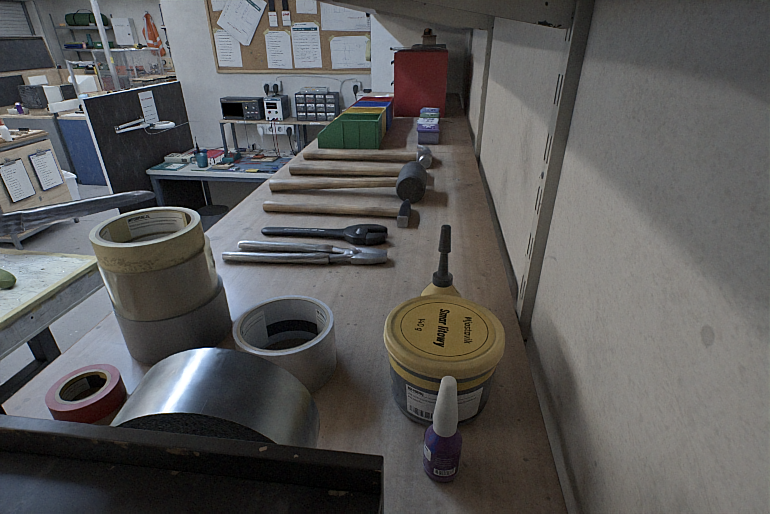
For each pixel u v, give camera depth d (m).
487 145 0.938
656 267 0.212
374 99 1.504
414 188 0.756
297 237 0.649
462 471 0.303
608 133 0.280
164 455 0.145
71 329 2.636
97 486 0.143
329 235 0.640
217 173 2.916
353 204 0.772
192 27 3.154
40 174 3.664
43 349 1.631
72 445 0.149
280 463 0.140
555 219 0.390
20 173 3.488
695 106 0.187
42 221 1.649
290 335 0.431
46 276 1.561
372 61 2.167
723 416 0.159
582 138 0.329
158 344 0.390
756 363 0.145
